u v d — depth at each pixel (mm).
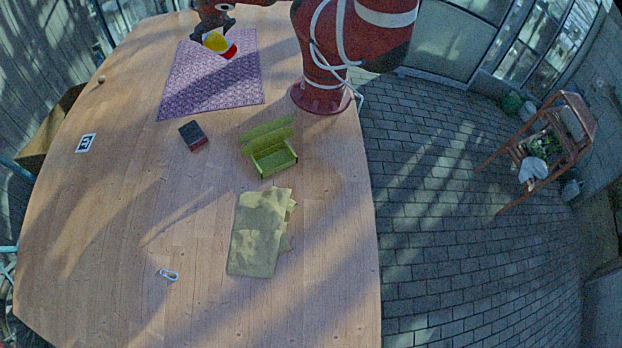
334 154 651
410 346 1029
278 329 461
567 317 889
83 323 414
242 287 498
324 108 712
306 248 540
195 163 628
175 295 480
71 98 1189
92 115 726
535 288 1096
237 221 557
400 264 1235
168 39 951
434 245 1284
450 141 1646
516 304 1065
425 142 1620
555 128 696
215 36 620
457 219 1356
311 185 609
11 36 419
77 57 1208
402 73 1930
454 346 1001
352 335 456
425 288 1171
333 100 699
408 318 1101
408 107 1774
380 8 245
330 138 675
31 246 481
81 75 1333
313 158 643
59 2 712
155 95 754
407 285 1183
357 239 551
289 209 553
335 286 504
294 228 560
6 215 719
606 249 1104
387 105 1764
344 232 558
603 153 789
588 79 767
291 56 852
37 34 664
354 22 332
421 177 1486
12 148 749
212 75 790
